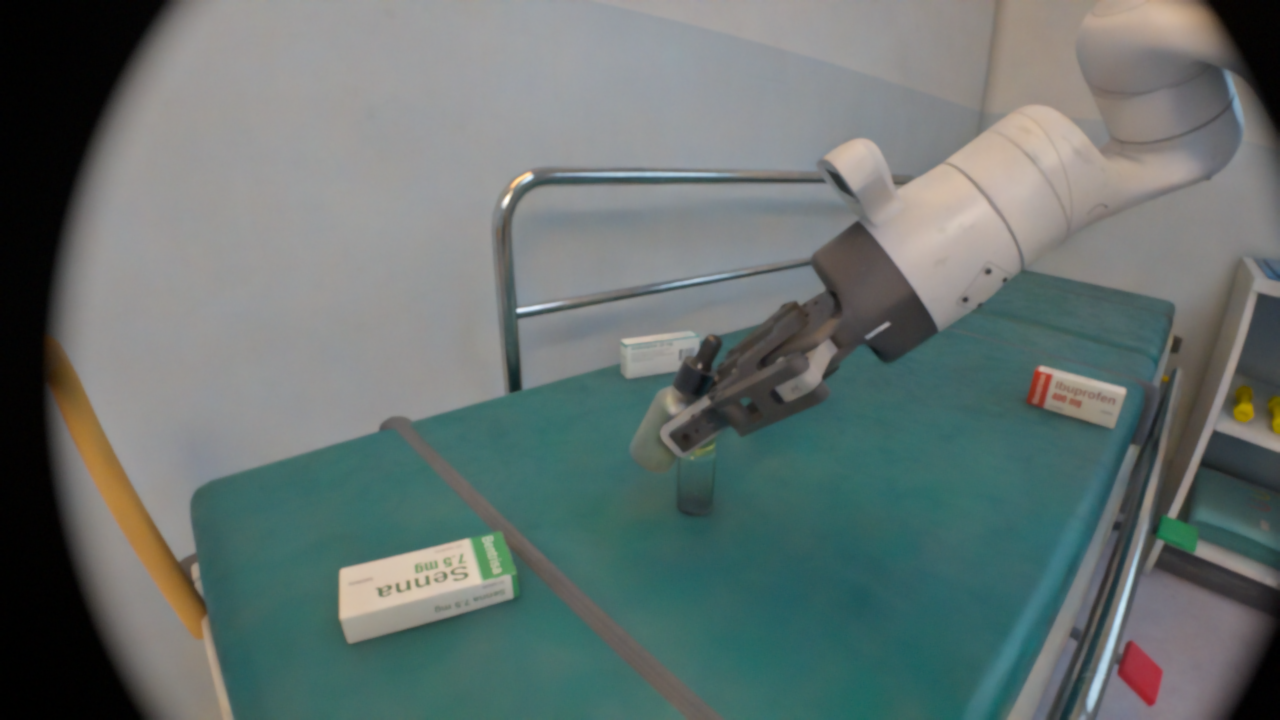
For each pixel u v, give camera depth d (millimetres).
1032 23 1580
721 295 1094
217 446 563
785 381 262
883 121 1331
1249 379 1363
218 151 487
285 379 598
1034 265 1773
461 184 677
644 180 745
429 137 632
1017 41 1627
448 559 349
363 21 541
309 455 492
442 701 276
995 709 289
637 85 812
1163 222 1475
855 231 283
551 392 648
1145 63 218
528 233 763
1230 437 1457
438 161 648
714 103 930
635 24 776
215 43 452
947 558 401
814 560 396
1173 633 1068
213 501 415
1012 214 248
